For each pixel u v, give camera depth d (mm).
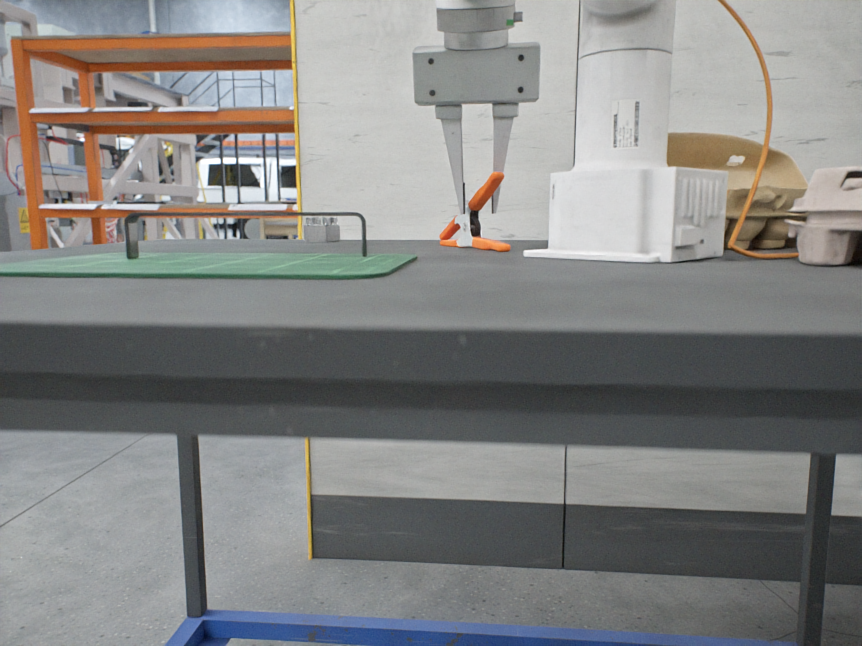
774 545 1497
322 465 1567
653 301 345
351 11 1406
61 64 3987
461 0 675
